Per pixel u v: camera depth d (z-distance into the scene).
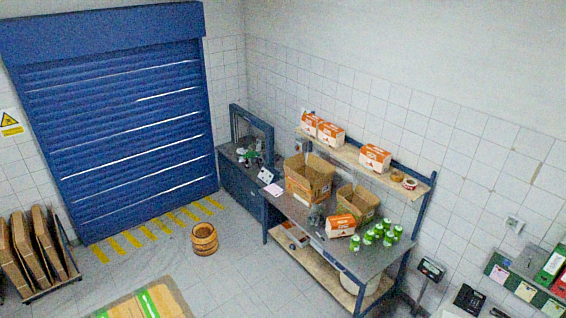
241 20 4.112
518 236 2.288
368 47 2.795
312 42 3.311
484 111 2.210
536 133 1.999
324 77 3.336
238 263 3.866
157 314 2.359
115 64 3.415
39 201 3.548
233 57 4.270
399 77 2.652
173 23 3.424
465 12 2.102
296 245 3.839
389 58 2.668
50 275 3.393
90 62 3.267
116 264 3.825
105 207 4.001
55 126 3.299
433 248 2.929
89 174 3.712
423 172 2.759
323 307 3.394
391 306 3.319
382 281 3.424
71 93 3.270
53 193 3.606
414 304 3.352
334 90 3.282
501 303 2.558
